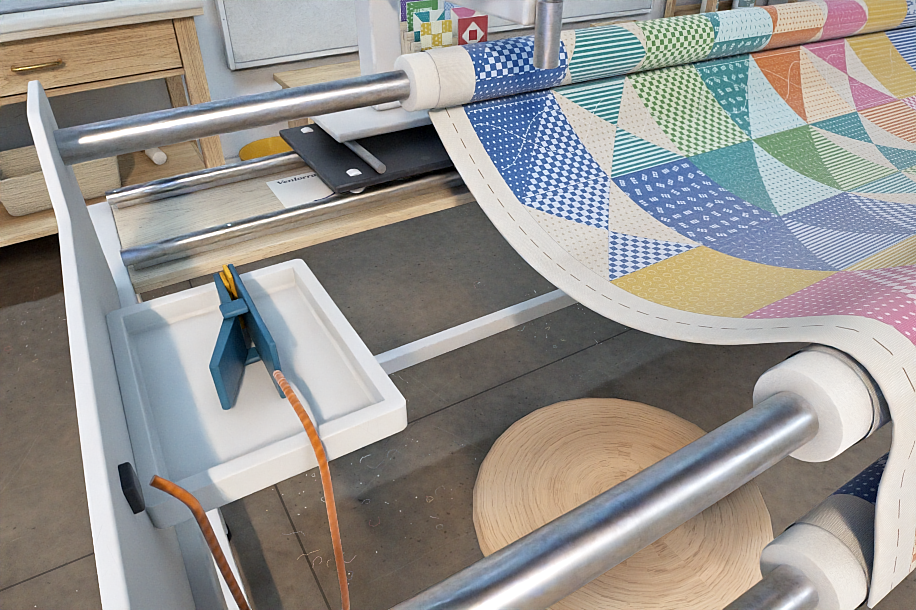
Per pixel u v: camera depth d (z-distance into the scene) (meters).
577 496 0.677
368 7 0.895
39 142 0.485
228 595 1.068
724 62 0.970
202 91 1.929
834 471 1.478
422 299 2.076
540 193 0.742
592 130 0.824
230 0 2.450
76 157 0.570
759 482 1.455
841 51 1.094
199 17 2.468
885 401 0.370
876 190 0.795
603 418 0.770
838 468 1.485
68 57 1.700
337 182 0.850
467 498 1.428
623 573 0.601
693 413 1.643
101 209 0.918
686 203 0.765
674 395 1.699
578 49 0.788
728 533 0.635
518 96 0.808
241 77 2.672
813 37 1.024
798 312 0.462
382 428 0.417
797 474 1.473
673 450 0.727
